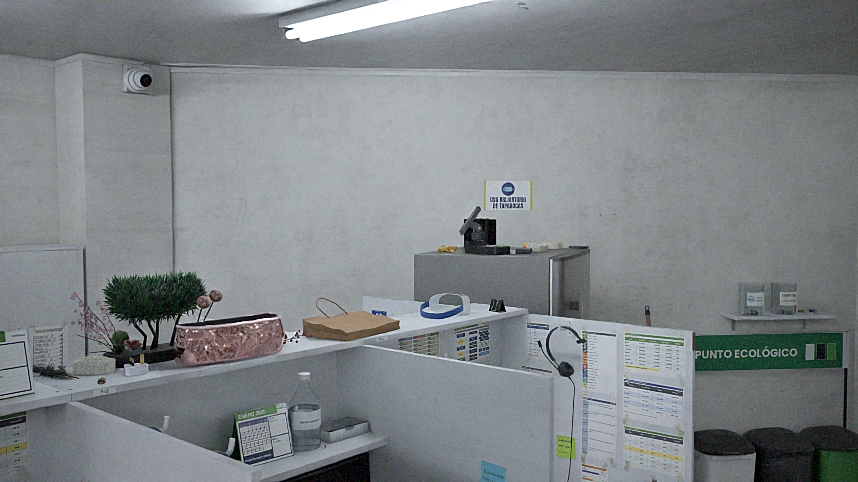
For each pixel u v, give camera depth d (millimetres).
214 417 1974
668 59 3613
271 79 3801
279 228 3837
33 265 3251
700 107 4025
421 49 3362
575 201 3981
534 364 2828
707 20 2851
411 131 3881
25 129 3495
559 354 2756
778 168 4083
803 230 4112
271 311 3851
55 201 3603
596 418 2665
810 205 4109
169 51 3386
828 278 4138
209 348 1850
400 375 2116
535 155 3949
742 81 4042
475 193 3927
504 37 3127
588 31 3024
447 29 2982
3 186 3431
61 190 3580
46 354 3300
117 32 3013
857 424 4176
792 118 4078
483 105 3912
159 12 2705
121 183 3554
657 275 4042
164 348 1932
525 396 1843
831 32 3057
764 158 4072
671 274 4049
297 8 2657
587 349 2678
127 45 3257
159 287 1901
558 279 3035
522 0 2563
